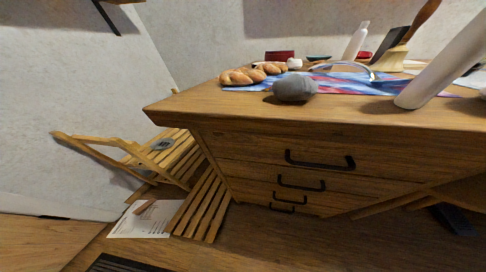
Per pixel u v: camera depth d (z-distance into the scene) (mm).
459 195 330
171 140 722
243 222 639
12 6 340
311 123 135
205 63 734
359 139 141
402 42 294
